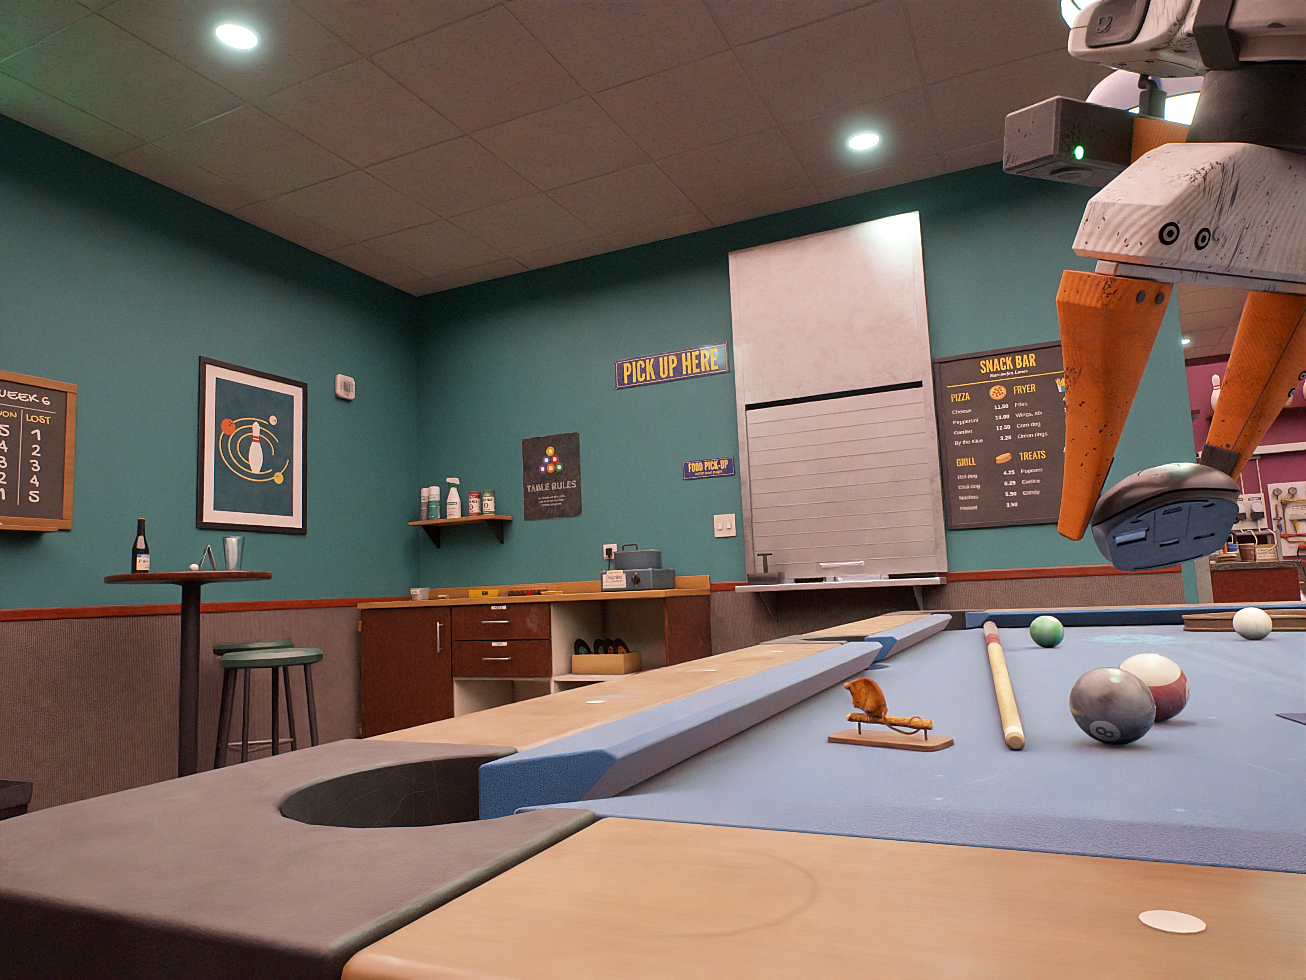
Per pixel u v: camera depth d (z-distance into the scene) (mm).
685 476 4674
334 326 4924
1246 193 325
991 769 570
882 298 4243
